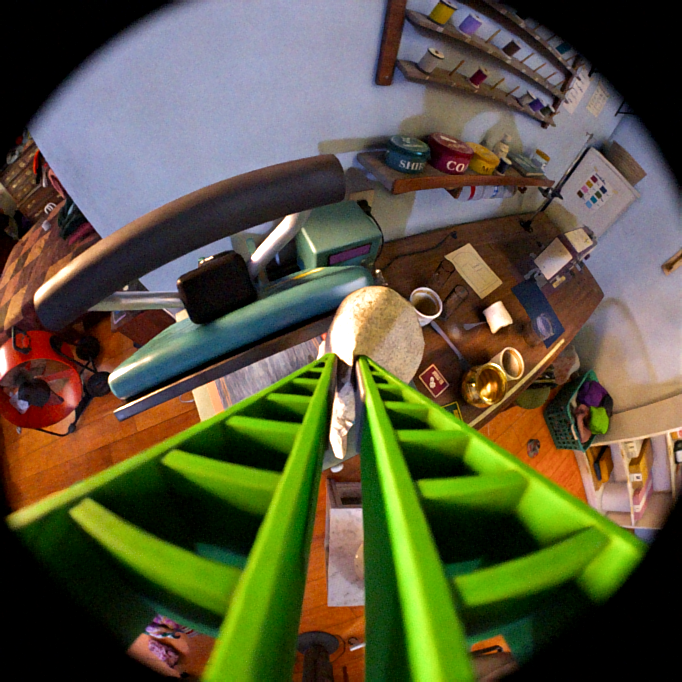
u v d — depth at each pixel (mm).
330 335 116
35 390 676
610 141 486
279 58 198
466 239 808
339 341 101
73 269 70
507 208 887
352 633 758
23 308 758
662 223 419
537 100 296
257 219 103
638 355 815
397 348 131
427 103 345
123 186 257
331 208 416
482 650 117
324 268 271
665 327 577
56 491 824
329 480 1124
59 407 966
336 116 333
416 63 235
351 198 544
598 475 981
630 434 731
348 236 390
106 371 1131
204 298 175
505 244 829
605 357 1100
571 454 1211
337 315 114
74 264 70
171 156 269
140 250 82
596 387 1106
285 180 94
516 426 1295
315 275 228
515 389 600
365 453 50
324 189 104
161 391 161
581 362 1329
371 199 573
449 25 153
